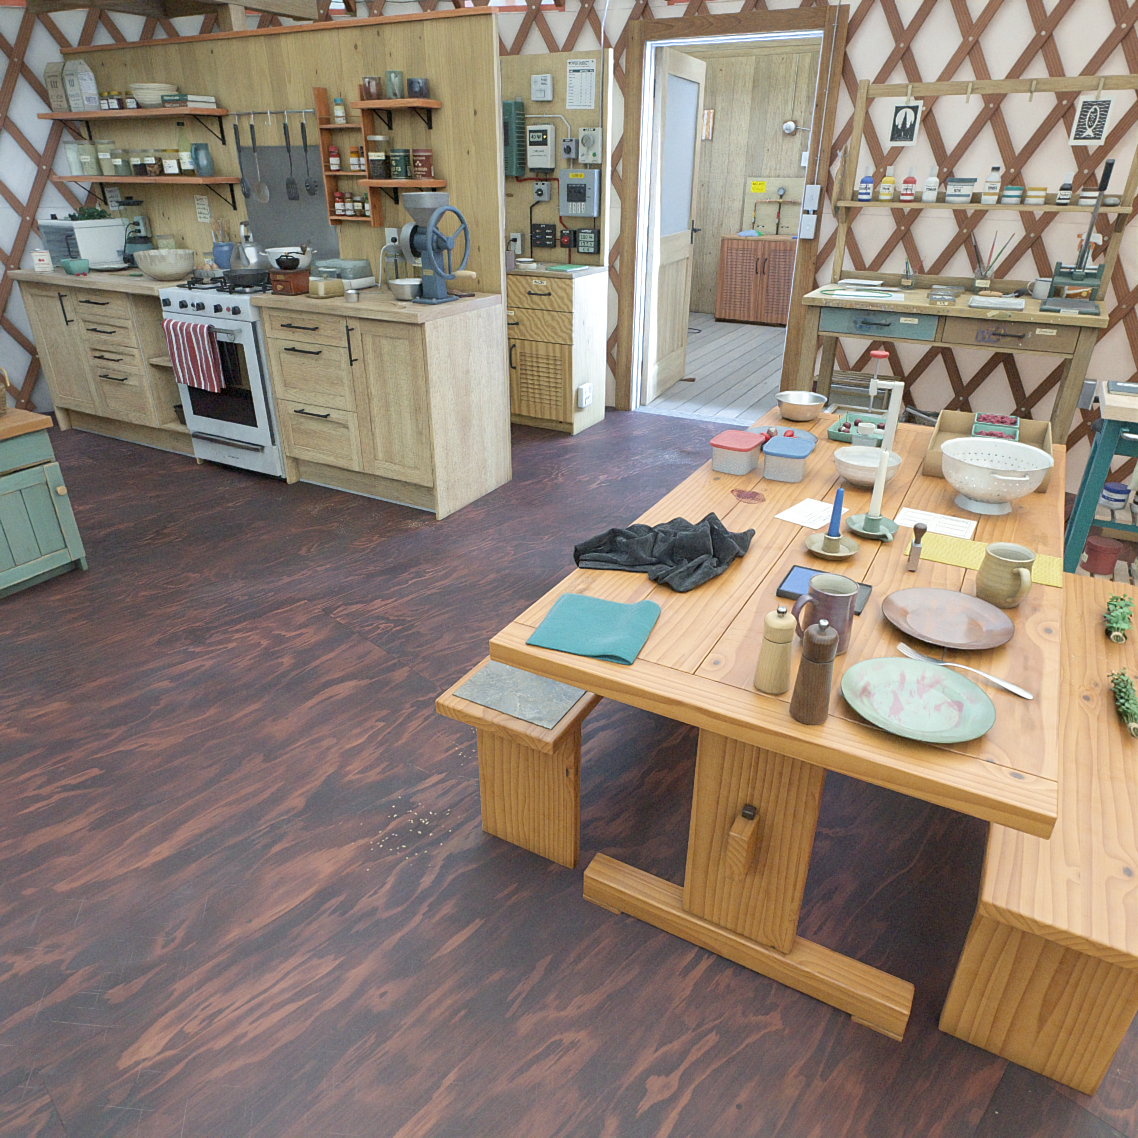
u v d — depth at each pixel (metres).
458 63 3.311
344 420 3.658
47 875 1.815
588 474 4.150
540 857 1.864
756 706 1.134
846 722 1.101
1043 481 1.856
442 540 3.424
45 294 4.353
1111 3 3.258
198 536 3.458
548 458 4.373
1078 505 2.805
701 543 1.474
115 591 3.014
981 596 1.398
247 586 3.051
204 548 3.350
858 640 1.290
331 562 3.235
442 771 2.127
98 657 2.613
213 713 2.349
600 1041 1.474
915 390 4.328
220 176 4.177
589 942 1.661
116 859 1.857
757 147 7.702
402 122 3.543
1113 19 3.292
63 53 4.361
